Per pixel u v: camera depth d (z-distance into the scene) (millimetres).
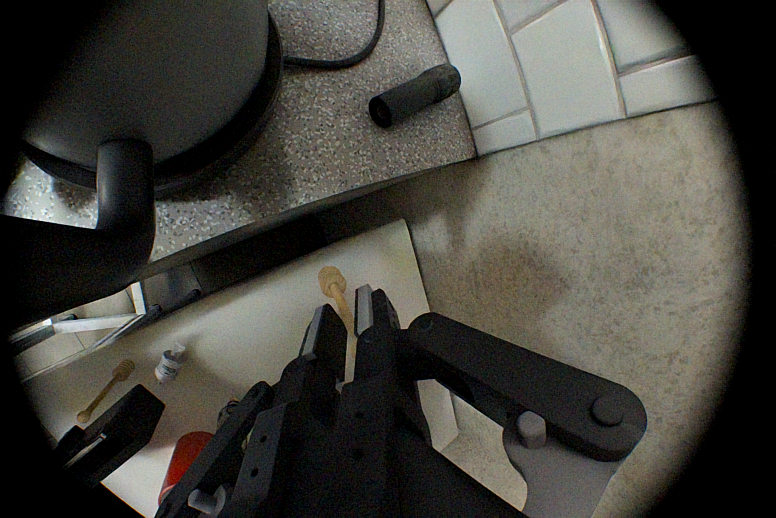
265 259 959
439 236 382
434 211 368
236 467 56
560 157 181
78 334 579
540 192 212
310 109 160
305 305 331
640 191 133
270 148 150
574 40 122
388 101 162
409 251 415
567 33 123
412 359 66
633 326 165
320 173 170
